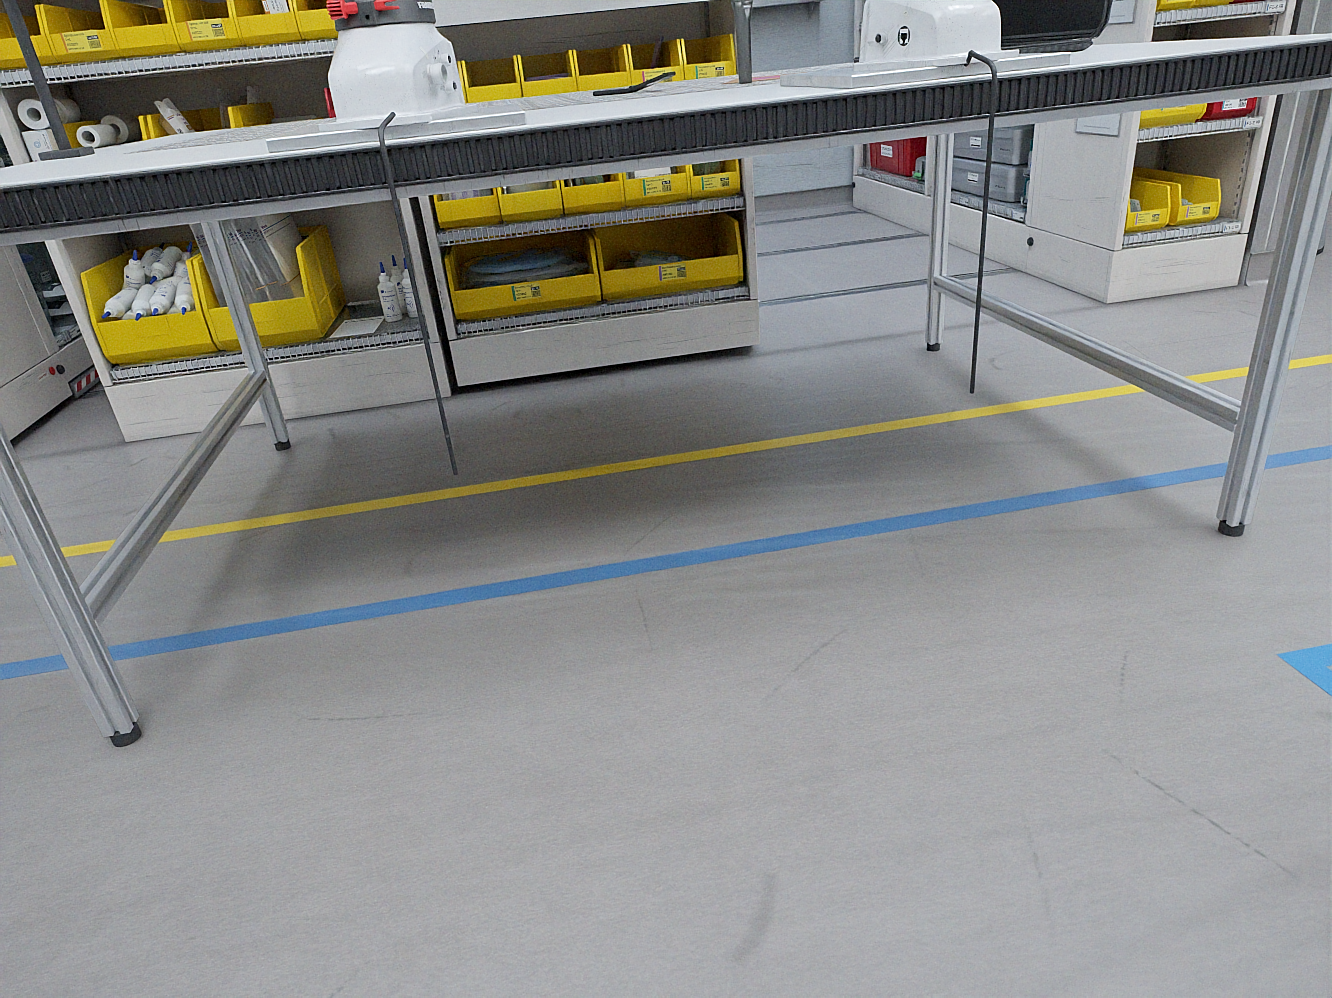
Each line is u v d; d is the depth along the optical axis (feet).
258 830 3.665
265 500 6.656
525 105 5.185
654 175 8.146
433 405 8.246
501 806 3.661
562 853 3.413
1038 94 3.556
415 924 3.187
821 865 3.254
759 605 4.804
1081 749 3.648
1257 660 4.038
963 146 11.776
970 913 3.022
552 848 3.439
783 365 8.351
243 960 3.119
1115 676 4.029
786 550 5.298
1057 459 6.053
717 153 3.547
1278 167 8.784
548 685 4.350
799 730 3.903
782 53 14.817
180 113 7.511
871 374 7.908
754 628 4.618
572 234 9.140
